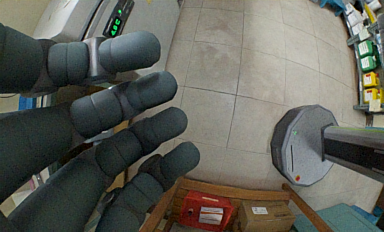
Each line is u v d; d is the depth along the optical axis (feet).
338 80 2.638
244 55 3.162
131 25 1.659
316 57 2.796
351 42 2.182
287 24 2.940
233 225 2.534
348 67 2.510
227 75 3.226
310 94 2.857
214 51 3.280
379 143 0.543
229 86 3.216
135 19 1.691
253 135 3.112
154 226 1.270
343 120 2.597
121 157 0.183
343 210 1.903
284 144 2.226
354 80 2.456
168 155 0.222
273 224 1.784
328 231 0.815
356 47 2.000
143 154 0.219
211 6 3.302
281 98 3.007
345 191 2.383
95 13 0.982
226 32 3.235
